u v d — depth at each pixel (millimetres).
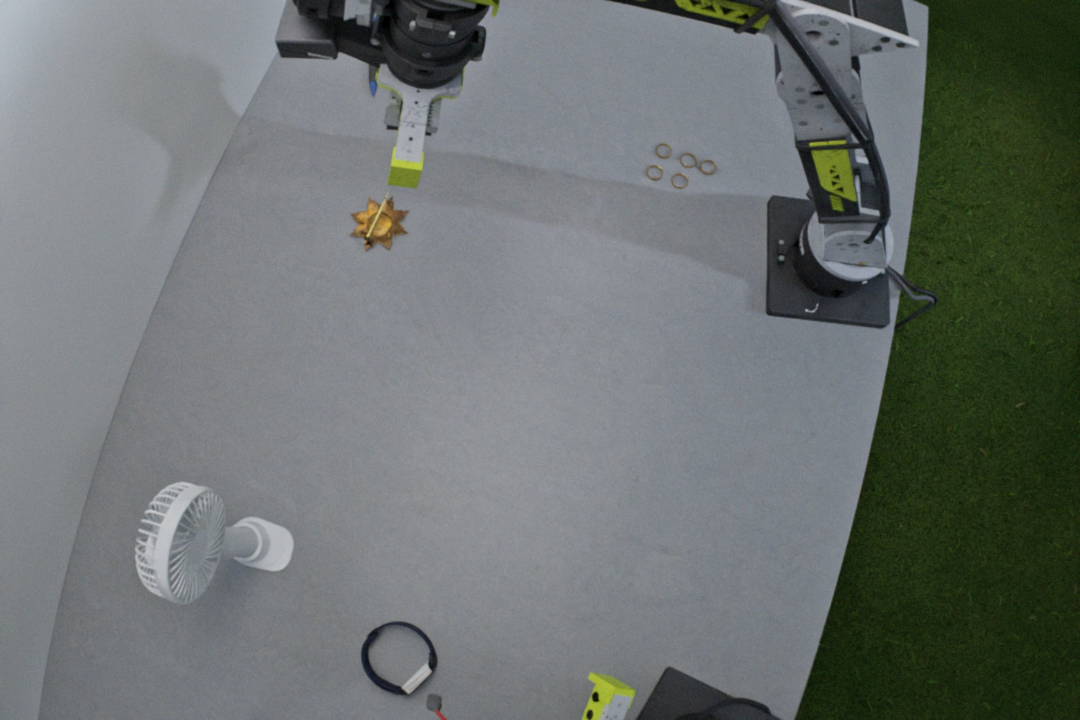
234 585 742
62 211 601
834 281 746
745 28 394
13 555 636
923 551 1517
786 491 760
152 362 798
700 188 837
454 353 797
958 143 1742
